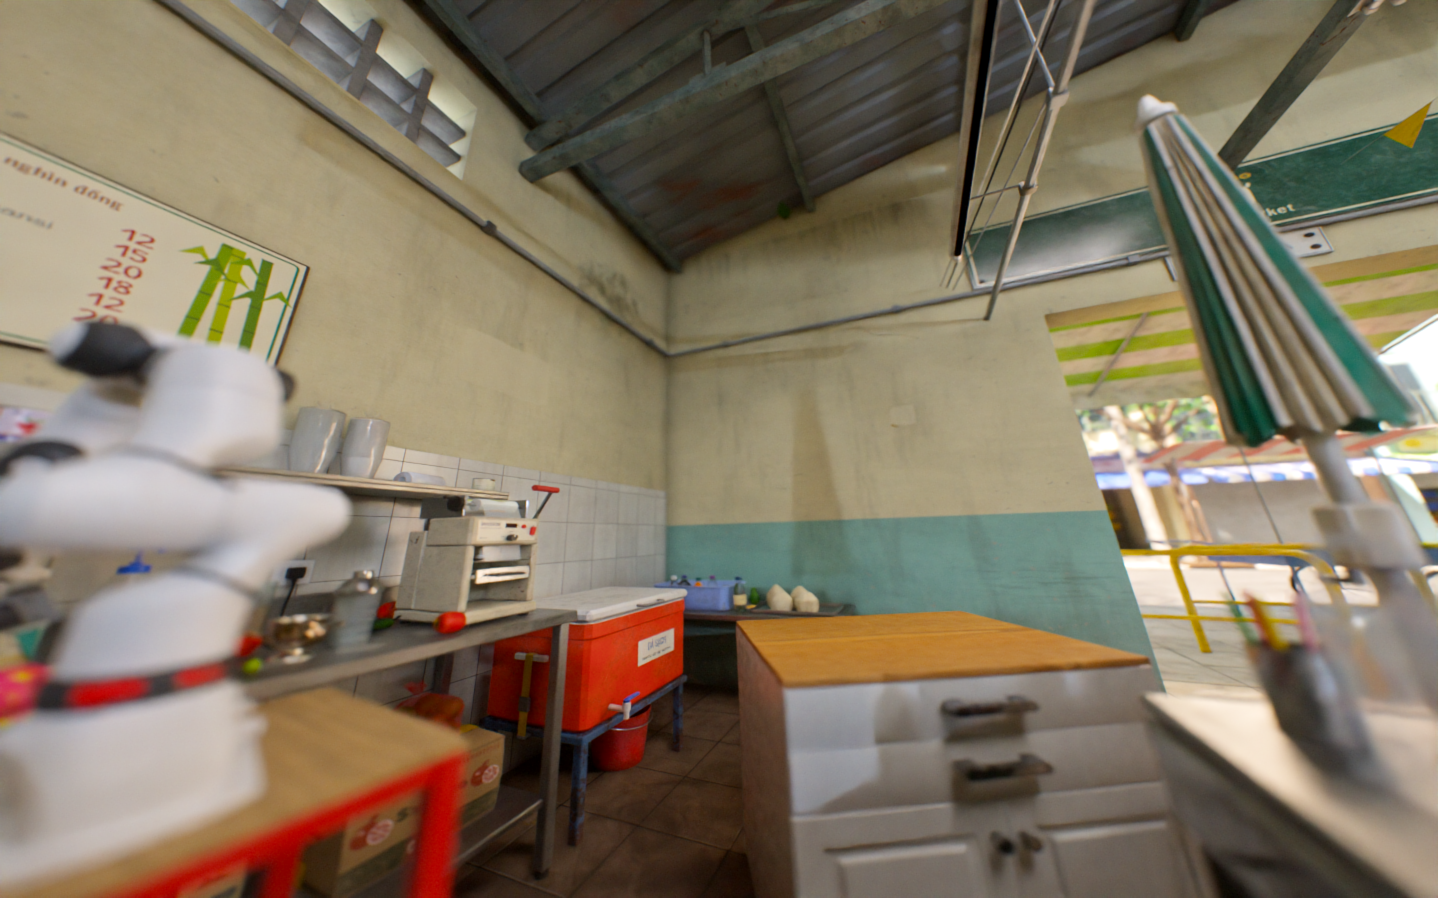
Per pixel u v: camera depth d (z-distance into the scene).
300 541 0.517
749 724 1.145
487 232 1.971
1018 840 0.753
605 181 2.730
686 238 3.429
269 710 0.581
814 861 0.712
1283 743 0.505
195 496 0.442
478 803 1.104
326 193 1.415
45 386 0.887
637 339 3.049
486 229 1.952
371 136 1.579
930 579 2.283
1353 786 0.420
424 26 1.865
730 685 2.525
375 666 0.846
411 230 1.660
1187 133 0.889
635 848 1.226
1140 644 1.901
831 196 3.242
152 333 0.556
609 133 2.035
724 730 1.965
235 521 0.464
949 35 2.372
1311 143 2.176
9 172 0.881
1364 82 2.162
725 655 2.586
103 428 0.595
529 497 1.957
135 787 0.339
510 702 1.445
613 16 2.011
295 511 0.509
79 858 0.302
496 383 1.900
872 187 3.123
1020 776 0.755
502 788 1.233
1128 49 2.668
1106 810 0.784
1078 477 2.159
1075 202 2.541
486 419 1.824
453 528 1.197
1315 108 2.211
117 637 0.393
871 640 1.084
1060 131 2.698
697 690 2.491
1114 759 0.816
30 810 0.310
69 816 0.315
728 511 2.842
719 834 1.276
